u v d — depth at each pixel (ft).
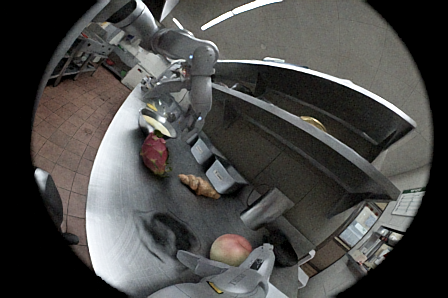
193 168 1.554
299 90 1.930
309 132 1.004
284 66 1.638
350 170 0.869
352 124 1.383
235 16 3.538
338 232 4.107
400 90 1.016
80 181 1.247
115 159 0.582
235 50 6.468
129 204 0.434
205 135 2.817
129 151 0.776
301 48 3.317
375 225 1.712
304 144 1.453
